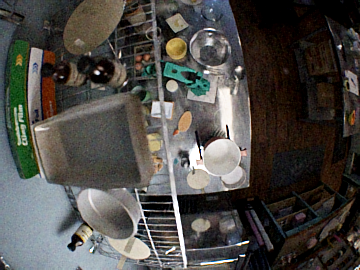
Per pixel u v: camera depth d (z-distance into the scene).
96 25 0.250
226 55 0.706
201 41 0.733
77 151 0.265
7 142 0.170
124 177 0.211
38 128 0.208
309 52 1.075
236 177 0.867
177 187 0.913
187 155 0.844
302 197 1.601
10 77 0.140
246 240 0.535
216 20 0.722
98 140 0.255
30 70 0.191
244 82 0.773
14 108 0.159
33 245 0.151
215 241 0.580
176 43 0.761
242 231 0.604
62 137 0.264
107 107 0.203
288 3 0.772
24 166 0.174
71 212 0.346
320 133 1.573
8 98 0.148
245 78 0.769
